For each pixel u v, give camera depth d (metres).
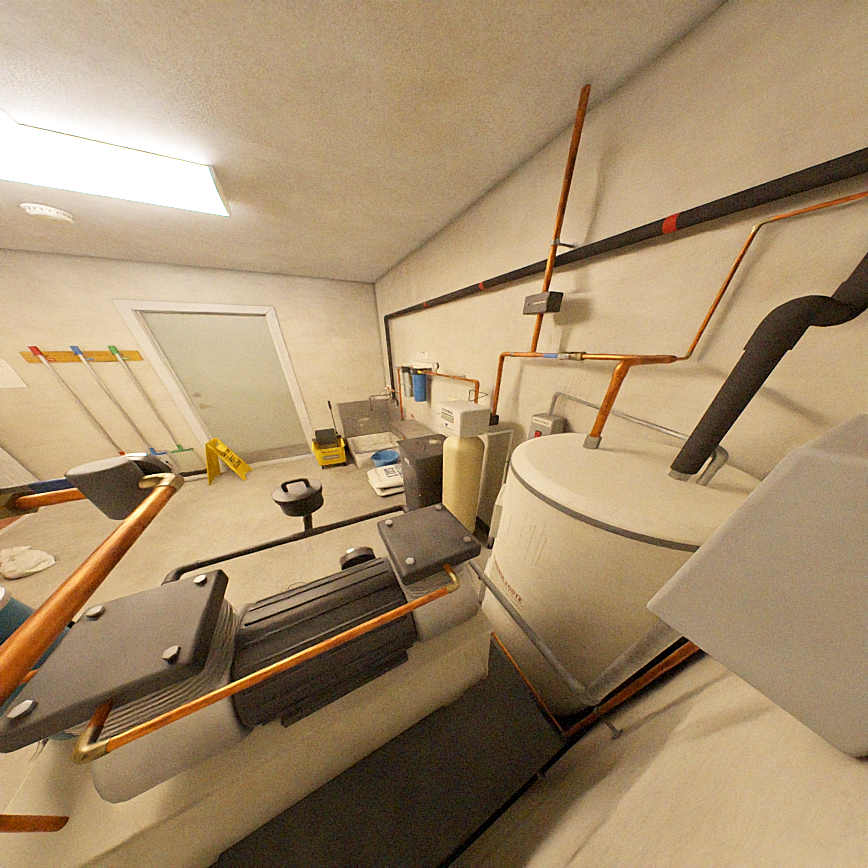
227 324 2.245
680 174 0.571
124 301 1.868
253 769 0.309
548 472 0.531
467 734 0.535
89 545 1.747
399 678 0.385
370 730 0.385
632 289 0.703
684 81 0.533
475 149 0.812
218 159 0.844
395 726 0.403
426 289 1.669
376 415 3.231
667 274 0.633
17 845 0.258
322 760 0.357
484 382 1.390
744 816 0.118
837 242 0.435
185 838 0.297
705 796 0.149
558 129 0.740
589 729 0.835
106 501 0.233
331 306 2.452
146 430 2.306
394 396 2.773
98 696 0.206
